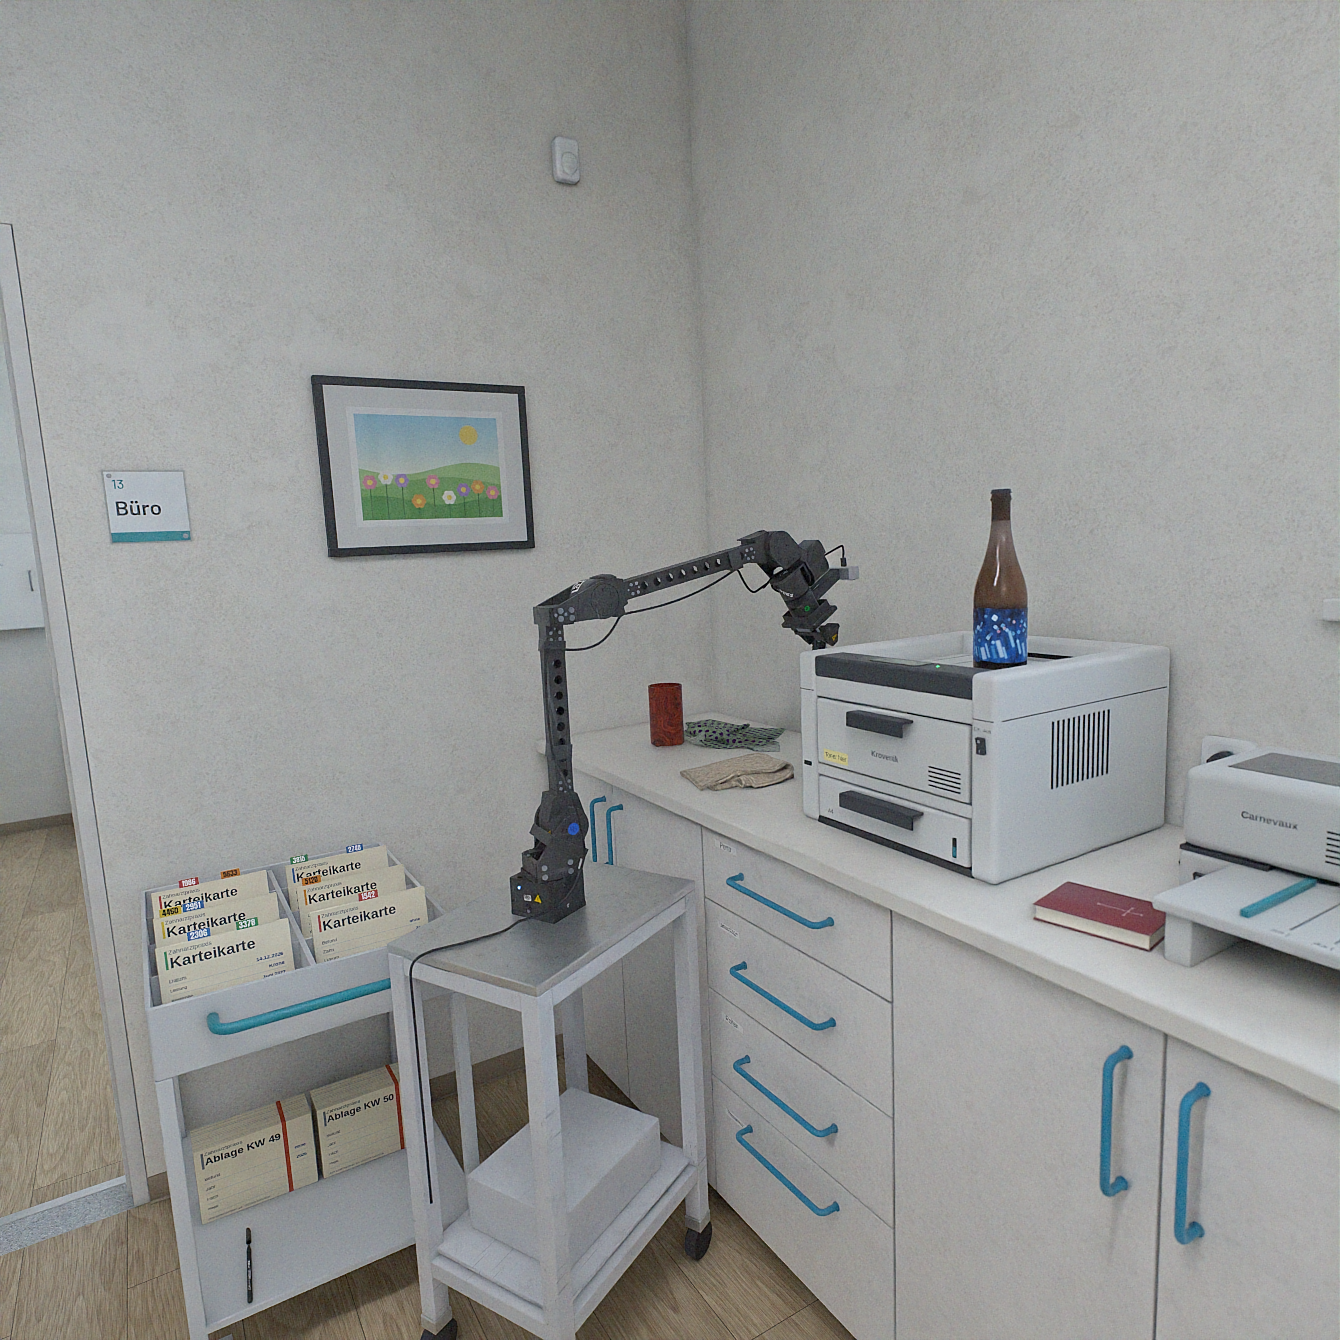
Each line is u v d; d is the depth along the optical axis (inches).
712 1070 70.03
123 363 70.83
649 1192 64.40
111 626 72.19
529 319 87.70
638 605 97.27
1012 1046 44.21
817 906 56.30
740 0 85.65
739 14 86.00
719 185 91.69
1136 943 41.44
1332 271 47.35
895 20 70.12
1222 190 51.46
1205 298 52.90
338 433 78.90
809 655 60.41
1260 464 51.37
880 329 75.09
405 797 86.07
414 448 82.43
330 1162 71.16
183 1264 56.61
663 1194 64.89
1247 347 51.27
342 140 77.42
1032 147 61.34
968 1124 47.33
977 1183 47.26
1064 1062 41.68
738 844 63.24
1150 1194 38.64
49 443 68.88
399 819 85.98
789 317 84.75
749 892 60.06
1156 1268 38.94
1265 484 51.27
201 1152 66.08
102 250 69.39
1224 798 43.30
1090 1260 41.68
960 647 67.27
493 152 84.25
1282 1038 33.73
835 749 59.11
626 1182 62.98
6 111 65.57
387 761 84.82
